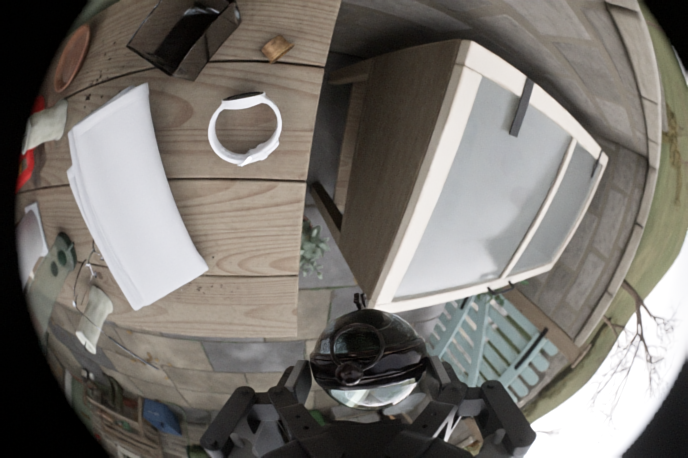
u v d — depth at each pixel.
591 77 0.324
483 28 0.392
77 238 0.168
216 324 0.322
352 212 0.692
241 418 0.079
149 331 1.124
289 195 0.289
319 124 1.085
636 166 0.568
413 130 0.432
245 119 0.235
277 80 0.230
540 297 1.108
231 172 0.252
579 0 0.117
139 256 0.187
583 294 0.849
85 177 0.109
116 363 1.050
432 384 0.129
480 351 1.463
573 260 0.938
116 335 0.997
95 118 0.098
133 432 0.859
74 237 0.163
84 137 0.094
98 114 0.099
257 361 1.558
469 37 0.476
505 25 0.332
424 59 0.388
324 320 1.590
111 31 0.089
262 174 0.267
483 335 1.472
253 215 0.282
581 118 0.707
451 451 0.060
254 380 1.646
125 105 0.123
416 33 0.560
